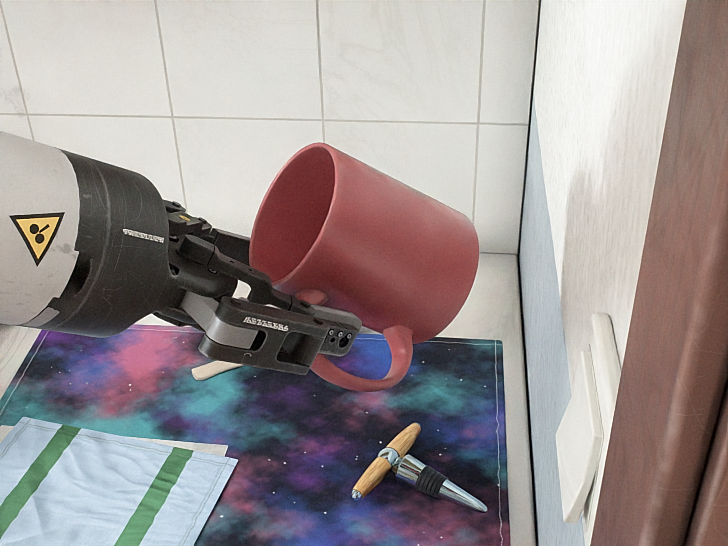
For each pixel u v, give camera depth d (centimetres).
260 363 41.0
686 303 23.6
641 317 29.0
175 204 51.0
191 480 74.5
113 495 73.4
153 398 82.8
